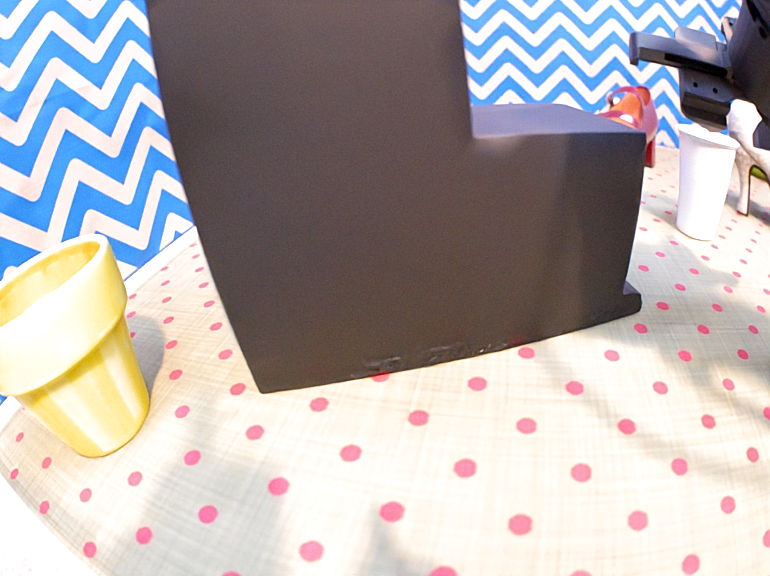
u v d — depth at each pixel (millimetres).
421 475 151
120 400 165
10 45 160
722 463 114
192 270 345
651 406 155
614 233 179
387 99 134
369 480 152
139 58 319
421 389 194
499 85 642
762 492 89
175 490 150
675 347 183
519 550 115
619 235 180
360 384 202
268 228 154
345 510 141
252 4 108
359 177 149
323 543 128
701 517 98
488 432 165
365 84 130
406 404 187
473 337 200
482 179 156
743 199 308
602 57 549
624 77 555
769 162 250
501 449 156
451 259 174
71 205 276
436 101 137
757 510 84
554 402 172
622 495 122
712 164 236
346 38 120
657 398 158
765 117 105
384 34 121
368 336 190
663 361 177
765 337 165
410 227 163
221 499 147
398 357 199
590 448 146
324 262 166
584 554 106
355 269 170
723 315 194
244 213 149
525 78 621
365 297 178
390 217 159
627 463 134
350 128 138
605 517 116
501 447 157
